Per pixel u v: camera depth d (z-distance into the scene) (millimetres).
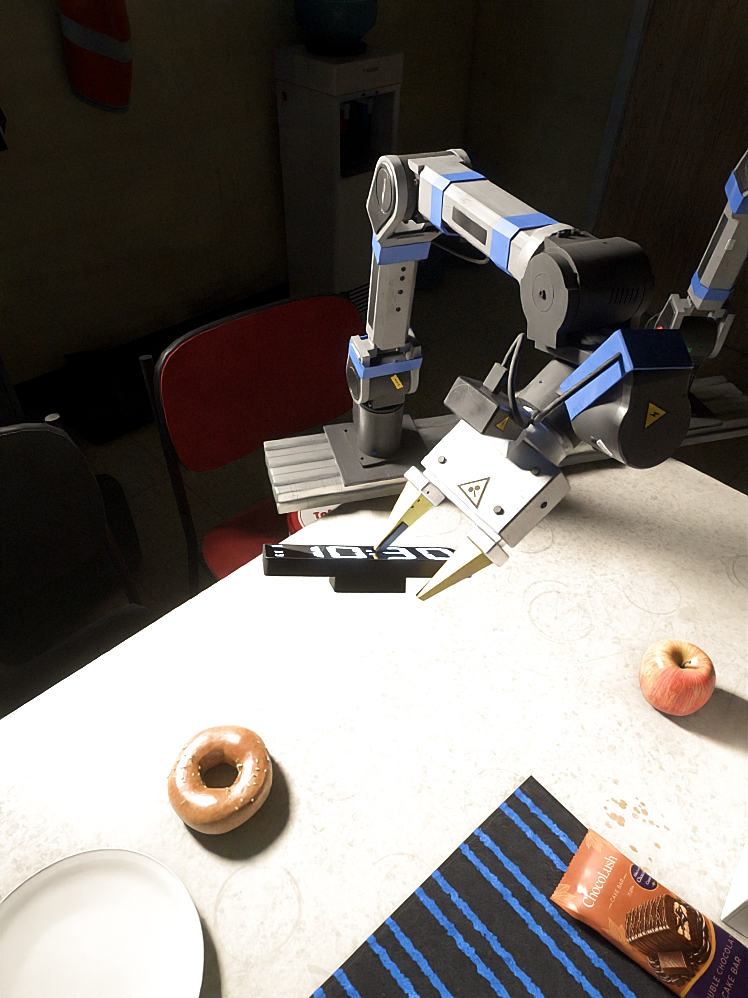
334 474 967
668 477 1040
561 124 2847
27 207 2035
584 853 618
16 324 2188
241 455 1323
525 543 930
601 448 464
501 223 523
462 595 861
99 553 1660
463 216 567
